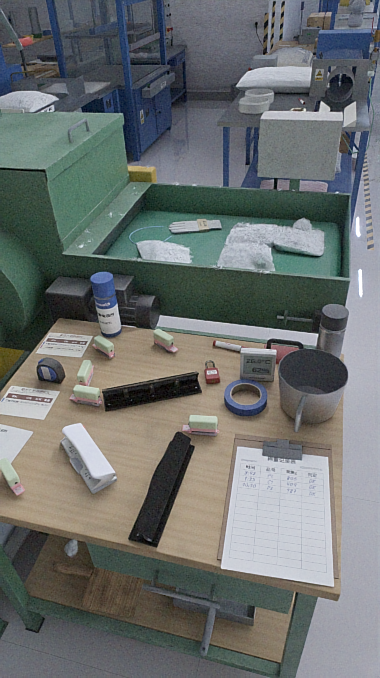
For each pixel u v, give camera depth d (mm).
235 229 1906
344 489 1952
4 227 1584
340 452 1119
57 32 4661
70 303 1558
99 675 1478
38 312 1719
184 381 1319
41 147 1580
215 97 7344
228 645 1367
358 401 2330
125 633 1404
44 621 1606
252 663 1331
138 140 5161
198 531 979
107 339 1492
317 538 953
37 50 7576
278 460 1104
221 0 6566
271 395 1273
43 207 1498
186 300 1582
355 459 2065
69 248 1606
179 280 1540
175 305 1607
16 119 1911
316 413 1154
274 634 1384
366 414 2263
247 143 4896
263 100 3449
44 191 1461
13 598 1433
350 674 1453
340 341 1271
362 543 1772
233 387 1267
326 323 1242
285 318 1491
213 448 1144
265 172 1903
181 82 7337
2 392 1325
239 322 1583
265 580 908
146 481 1079
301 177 1880
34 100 3744
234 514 1002
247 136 4853
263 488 1048
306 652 1503
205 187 1990
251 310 1541
